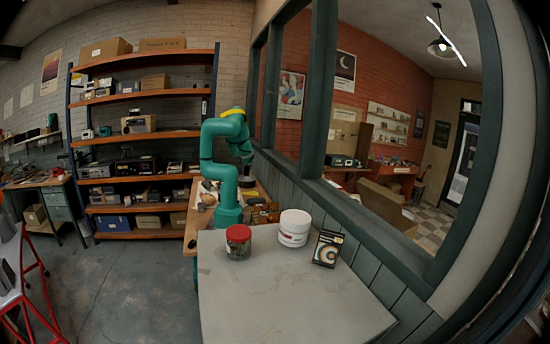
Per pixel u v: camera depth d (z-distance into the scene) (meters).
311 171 0.850
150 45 1.141
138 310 1.013
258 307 0.371
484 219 0.184
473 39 0.894
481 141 0.182
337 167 2.376
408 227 0.748
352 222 0.531
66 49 0.898
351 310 0.363
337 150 2.652
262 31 1.287
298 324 0.333
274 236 0.636
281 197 1.103
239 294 0.400
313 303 0.388
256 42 1.536
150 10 1.210
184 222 1.887
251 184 1.335
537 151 0.070
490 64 0.120
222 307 0.359
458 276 0.218
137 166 1.463
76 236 1.488
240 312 0.353
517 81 0.079
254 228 0.671
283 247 0.584
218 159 2.178
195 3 1.362
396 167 2.619
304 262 0.524
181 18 1.399
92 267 1.206
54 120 1.127
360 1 1.321
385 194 0.611
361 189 0.740
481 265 0.174
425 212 2.998
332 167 2.350
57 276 0.875
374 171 2.587
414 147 3.323
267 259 0.527
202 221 0.893
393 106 2.743
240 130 0.770
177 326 0.998
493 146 0.160
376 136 2.820
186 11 1.376
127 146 1.705
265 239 0.616
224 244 0.571
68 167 1.341
